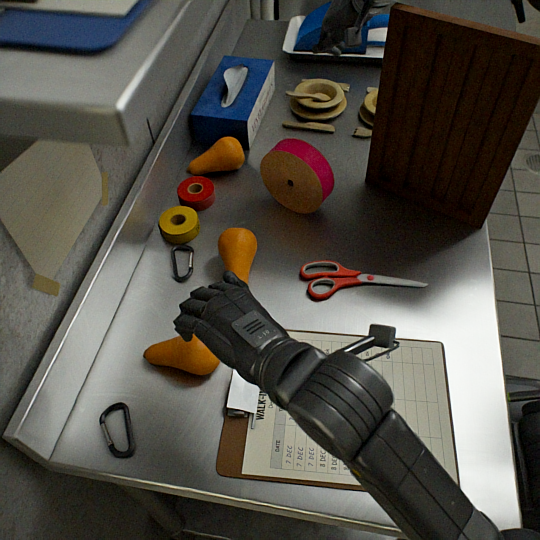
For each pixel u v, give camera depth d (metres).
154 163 0.887
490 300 0.795
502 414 0.678
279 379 0.436
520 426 1.252
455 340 0.752
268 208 0.942
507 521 0.596
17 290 0.591
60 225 0.655
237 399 0.684
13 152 0.407
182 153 1.023
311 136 1.075
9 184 0.548
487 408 0.684
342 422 0.385
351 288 0.819
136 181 0.853
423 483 0.421
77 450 0.667
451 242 0.874
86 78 0.246
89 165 0.709
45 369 0.633
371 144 0.905
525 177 2.244
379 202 0.942
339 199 0.951
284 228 0.908
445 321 0.773
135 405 0.704
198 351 0.684
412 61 0.760
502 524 0.594
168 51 0.277
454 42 0.703
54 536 0.746
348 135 1.073
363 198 0.950
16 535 0.649
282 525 1.183
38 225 0.609
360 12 0.743
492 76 0.695
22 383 0.622
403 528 0.451
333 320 0.781
